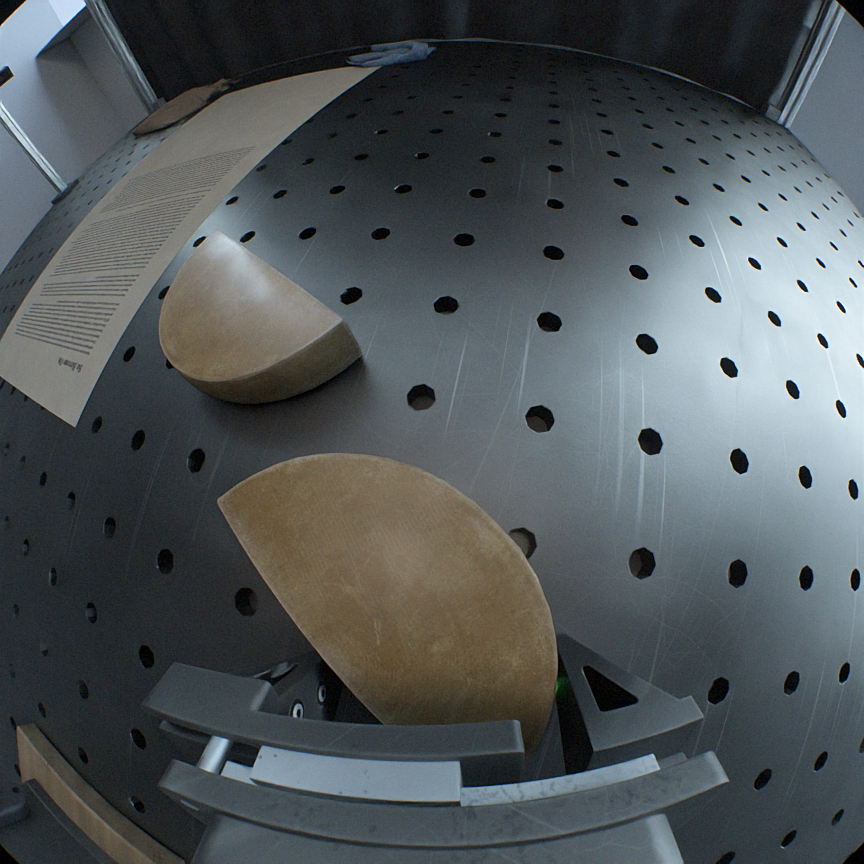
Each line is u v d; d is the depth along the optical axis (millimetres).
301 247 192
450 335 159
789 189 207
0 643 114
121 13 240
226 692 60
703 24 230
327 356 137
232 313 139
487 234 182
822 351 141
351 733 53
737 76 285
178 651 118
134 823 78
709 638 103
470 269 173
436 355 156
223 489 142
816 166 242
